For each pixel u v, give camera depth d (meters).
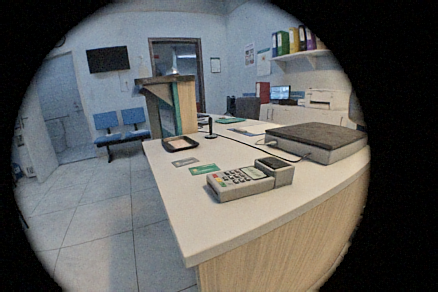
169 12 2.668
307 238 0.353
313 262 0.469
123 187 1.909
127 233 1.210
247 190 0.315
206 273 0.243
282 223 0.274
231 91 3.575
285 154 0.510
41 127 2.467
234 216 0.273
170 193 0.360
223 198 0.306
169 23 2.749
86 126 4.453
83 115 4.324
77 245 1.105
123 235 1.193
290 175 0.333
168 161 0.549
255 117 1.763
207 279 0.251
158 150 0.682
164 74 5.428
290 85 2.052
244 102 1.892
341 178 0.338
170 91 0.863
